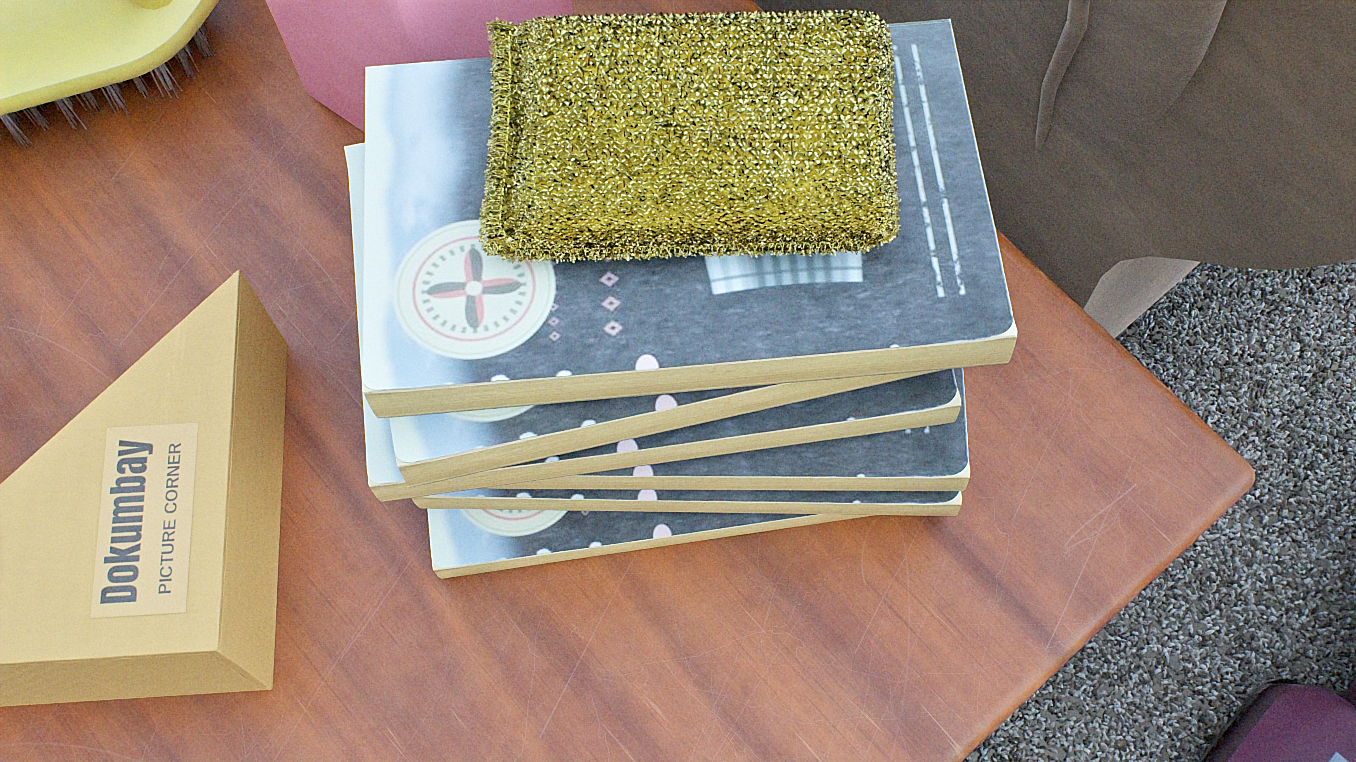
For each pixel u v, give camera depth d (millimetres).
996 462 551
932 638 528
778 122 436
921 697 521
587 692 523
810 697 522
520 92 452
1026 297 574
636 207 425
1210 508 545
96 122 606
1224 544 1076
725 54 448
